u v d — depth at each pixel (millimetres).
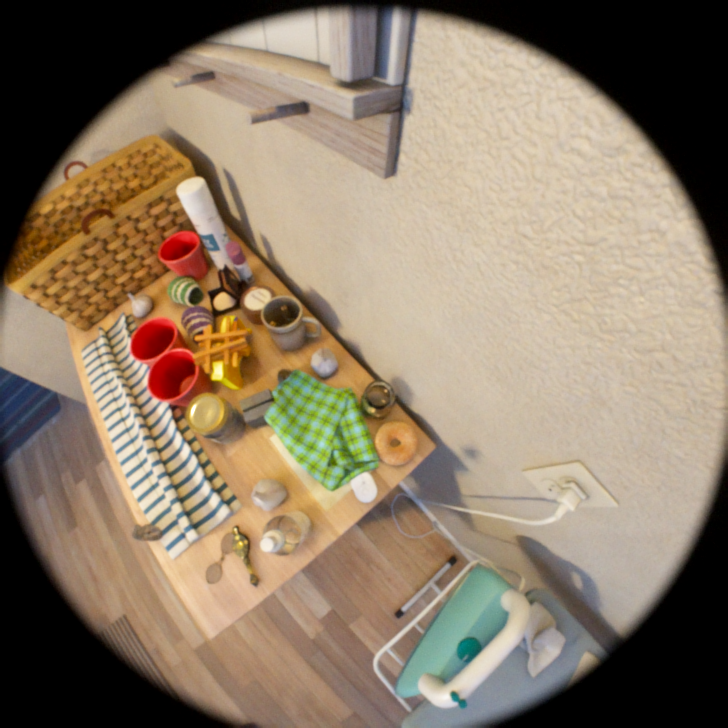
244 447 526
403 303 354
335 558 1191
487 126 144
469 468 523
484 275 227
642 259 124
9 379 1449
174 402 473
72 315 552
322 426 520
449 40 119
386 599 1125
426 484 910
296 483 504
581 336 187
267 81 189
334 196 317
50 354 876
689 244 100
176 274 693
